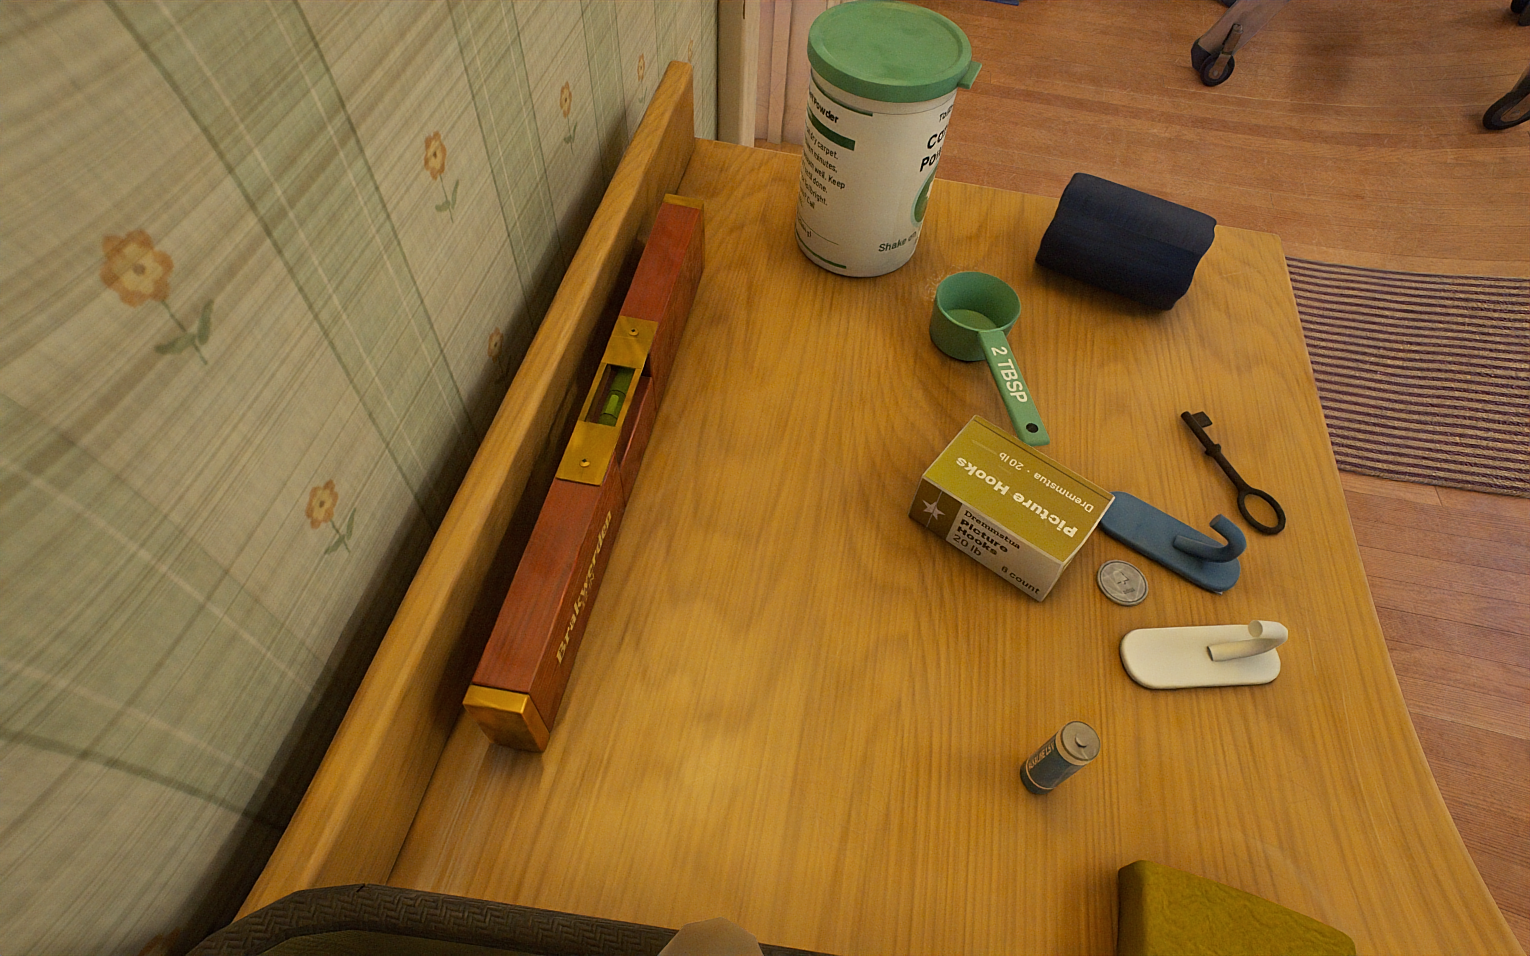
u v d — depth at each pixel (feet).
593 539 1.139
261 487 0.836
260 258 0.776
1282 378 1.569
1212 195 6.296
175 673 0.776
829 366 1.512
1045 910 1.023
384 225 0.961
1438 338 5.500
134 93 0.645
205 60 0.694
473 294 1.215
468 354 1.235
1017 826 1.076
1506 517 4.732
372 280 0.958
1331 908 1.053
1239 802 1.114
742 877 1.020
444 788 1.056
